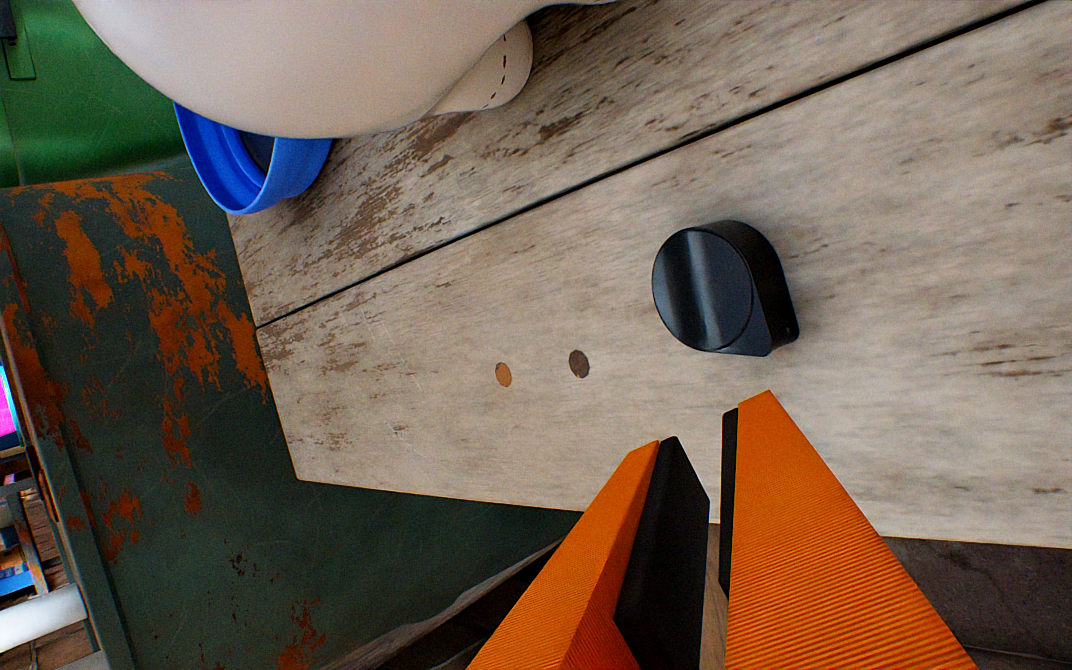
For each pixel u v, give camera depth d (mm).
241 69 139
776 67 165
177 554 477
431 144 278
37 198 545
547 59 220
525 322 259
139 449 465
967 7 131
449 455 322
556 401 256
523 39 217
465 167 265
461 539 656
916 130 144
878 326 161
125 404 466
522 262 252
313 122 162
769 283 171
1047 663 860
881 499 169
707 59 178
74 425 444
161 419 477
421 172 288
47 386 437
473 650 1370
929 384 154
